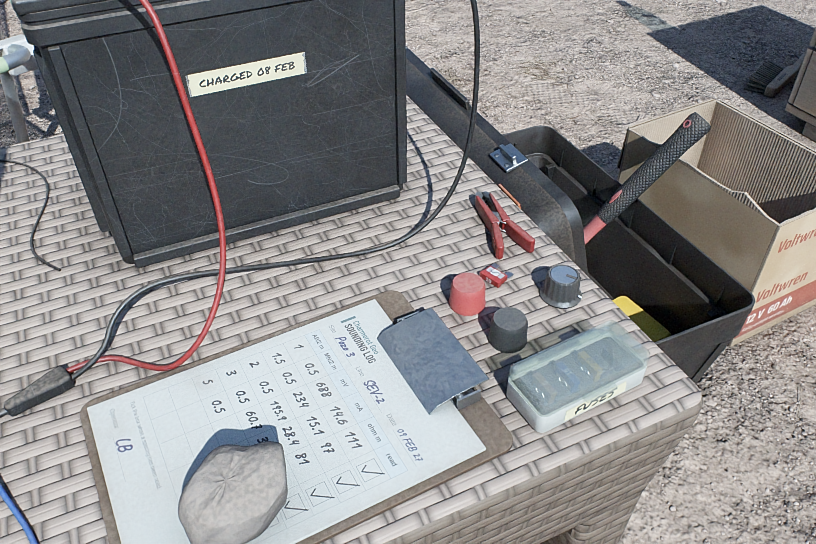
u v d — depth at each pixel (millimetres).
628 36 1959
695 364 954
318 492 405
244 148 538
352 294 537
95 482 416
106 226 550
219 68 492
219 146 529
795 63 1760
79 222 611
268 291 541
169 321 519
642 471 493
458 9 2128
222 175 545
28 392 457
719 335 908
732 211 1006
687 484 922
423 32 2007
